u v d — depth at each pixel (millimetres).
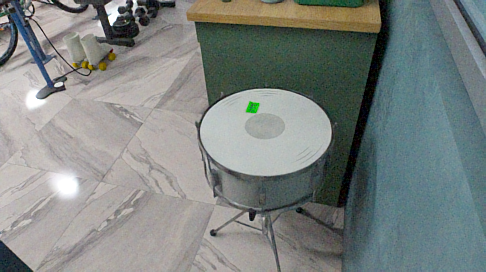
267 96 989
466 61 468
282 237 1339
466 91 454
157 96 2138
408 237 505
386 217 661
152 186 1578
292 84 1077
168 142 1804
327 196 1402
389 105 784
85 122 1977
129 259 1303
